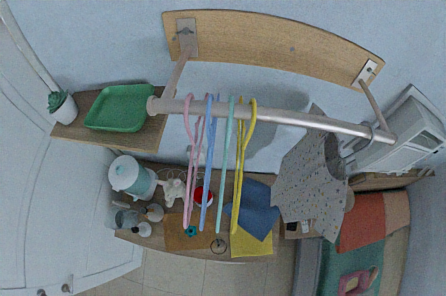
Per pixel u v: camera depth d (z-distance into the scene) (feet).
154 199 2.615
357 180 2.370
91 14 0.607
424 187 1.971
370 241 2.291
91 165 2.198
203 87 1.215
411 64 0.441
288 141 1.773
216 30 0.728
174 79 0.658
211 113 0.575
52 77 1.063
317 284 2.408
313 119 0.540
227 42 0.790
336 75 0.807
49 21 0.526
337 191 0.711
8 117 0.675
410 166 1.093
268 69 0.975
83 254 1.717
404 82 0.601
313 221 2.814
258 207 2.517
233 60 0.898
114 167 2.032
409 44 0.343
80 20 0.622
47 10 0.437
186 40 0.787
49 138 1.329
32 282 0.539
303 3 0.520
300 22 0.609
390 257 1.912
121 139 0.997
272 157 2.221
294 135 1.643
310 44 0.683
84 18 0.618
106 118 1.079
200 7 0.651
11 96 0.674
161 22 0.737
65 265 1.248
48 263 0.953
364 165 1.312
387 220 2.477
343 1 0.411
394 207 2.492
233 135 1.815
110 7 0.598
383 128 0.562
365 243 2.307
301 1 0.514
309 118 0.541
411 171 1.767
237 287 3.566
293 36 0.672
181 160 2.763
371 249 2.354
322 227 0.789
